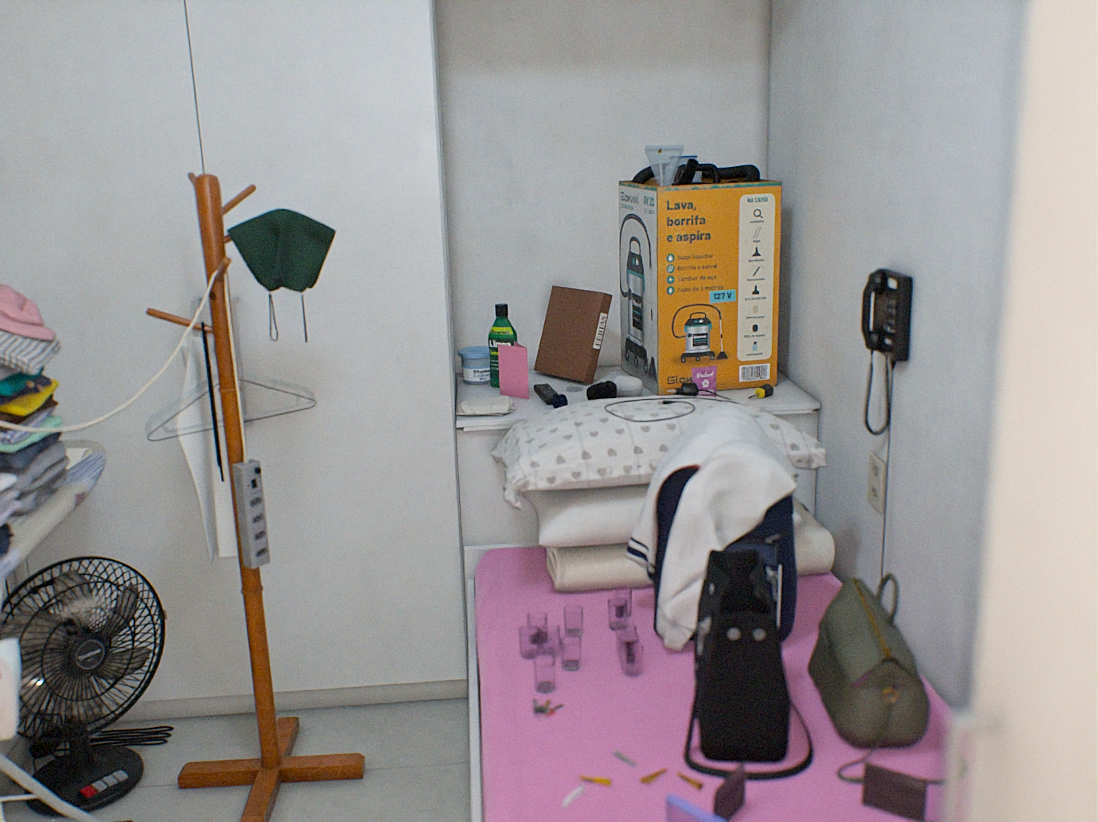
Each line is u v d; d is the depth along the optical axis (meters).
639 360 3.116
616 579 2.494
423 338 2.720
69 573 2.505
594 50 3.128
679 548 2.156
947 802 0.772
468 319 3.301
